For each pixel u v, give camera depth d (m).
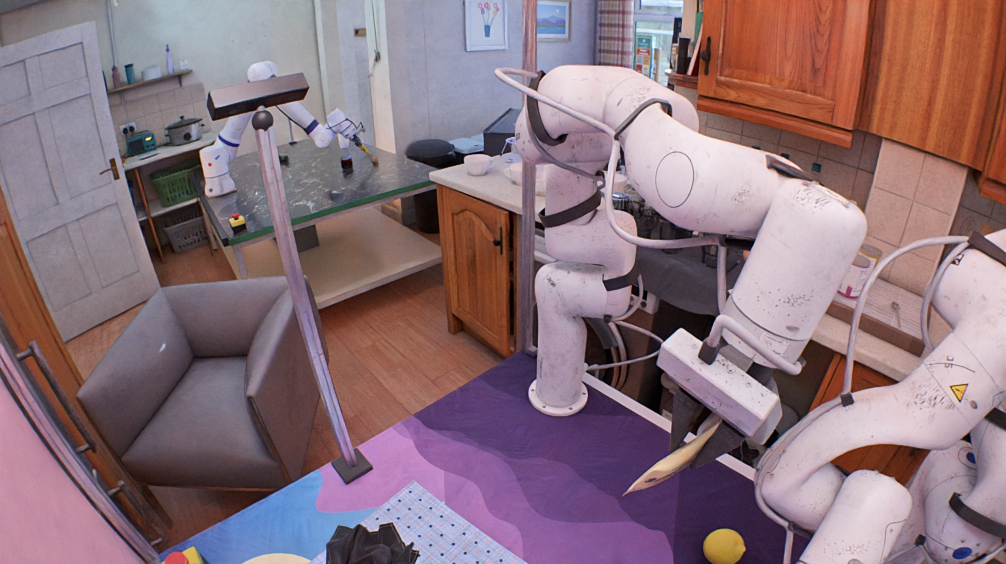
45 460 0.401
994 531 0.296
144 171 3.412
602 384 1.032
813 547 0.329
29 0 2.010
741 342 0.333
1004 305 0.264
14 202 1.935
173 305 1.611
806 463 0.364
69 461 0.457
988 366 0.267
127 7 2.734
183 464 1.269
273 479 1.323
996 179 0.771
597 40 4.643
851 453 1.083
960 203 1.067
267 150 0.520
